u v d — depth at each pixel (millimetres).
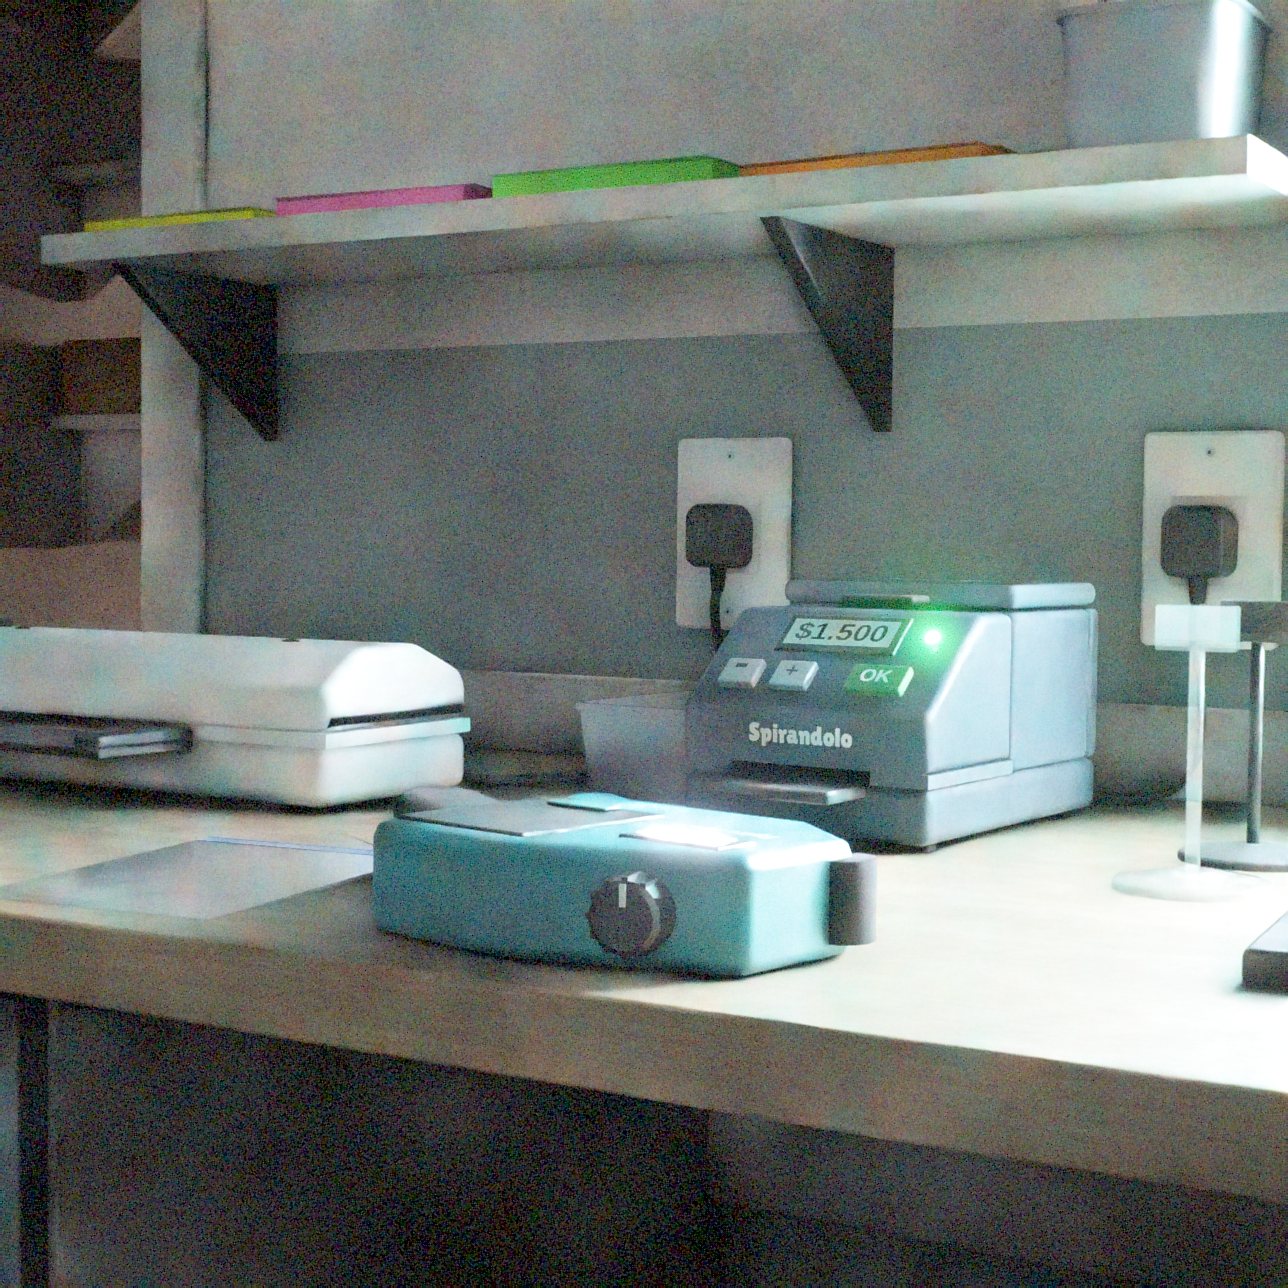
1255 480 1135
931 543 1244
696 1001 652
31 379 3140
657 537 1337
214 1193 924
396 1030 699
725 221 1142
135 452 3174
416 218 1213
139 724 1169
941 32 1229
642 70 1330
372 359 1445
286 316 1481
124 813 1063
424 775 1118
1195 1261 1149
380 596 1449
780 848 699
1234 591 1143
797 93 1277
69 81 3183
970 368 1228
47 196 3154
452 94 1404
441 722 1129
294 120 1471
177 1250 905
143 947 754
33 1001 835
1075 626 1066
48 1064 845
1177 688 1173
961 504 1234
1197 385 1162
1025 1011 643
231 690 1079
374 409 1446
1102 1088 578
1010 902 833
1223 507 1138
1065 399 1200
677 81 1318
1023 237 1191
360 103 1442
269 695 1066
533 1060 672
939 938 758
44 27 3138
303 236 1254
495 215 1185
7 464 3106
